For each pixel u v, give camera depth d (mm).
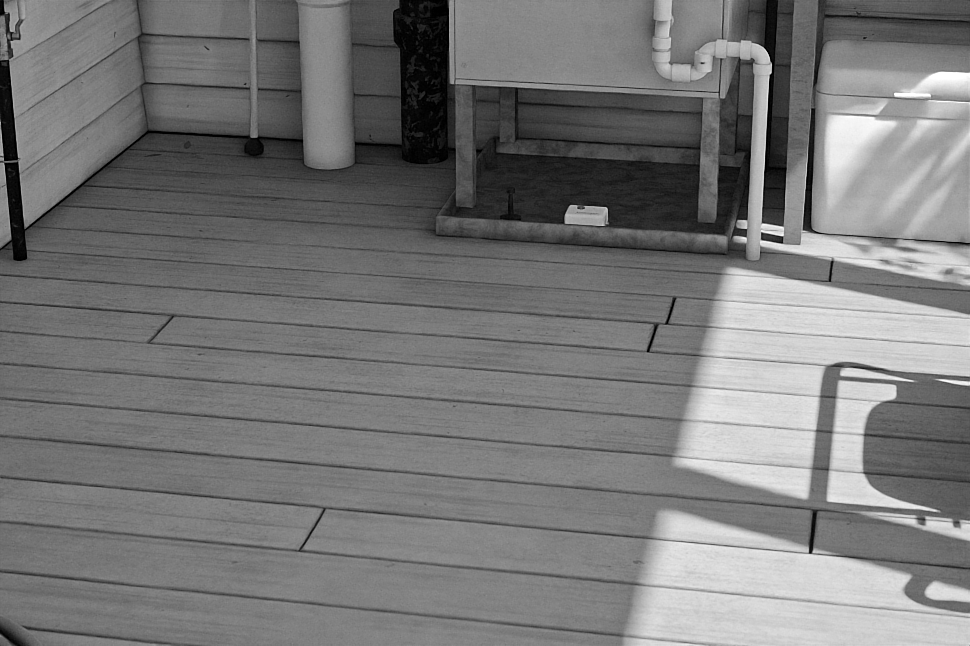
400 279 3783
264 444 3115
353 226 4065
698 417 3205
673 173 4369
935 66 3903
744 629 2597
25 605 2657
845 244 3962
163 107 4669
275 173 4392
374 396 3283
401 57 4395
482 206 4164
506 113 4422
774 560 2769
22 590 2694
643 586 2702
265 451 3091
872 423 3183
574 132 4491
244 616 2630
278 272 3819
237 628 2602
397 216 4123
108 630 2598
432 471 3026
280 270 3829
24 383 3334
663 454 3081
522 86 3905
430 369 3386
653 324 3573
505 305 3658
